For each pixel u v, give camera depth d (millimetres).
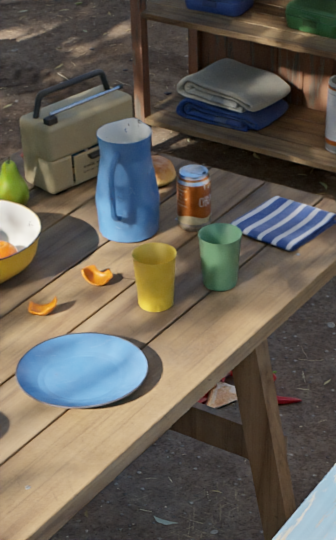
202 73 4285
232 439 2803
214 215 2511
